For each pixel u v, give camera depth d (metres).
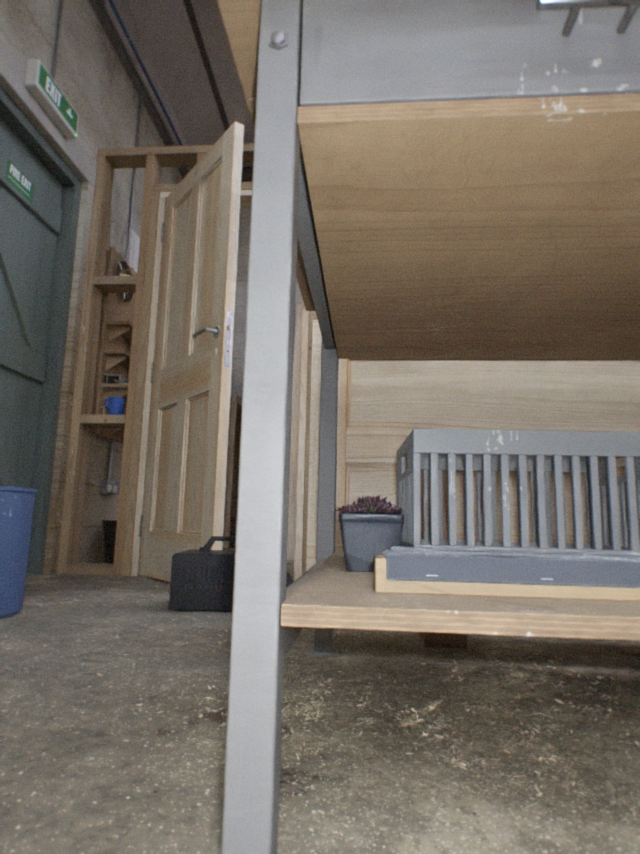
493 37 0.544
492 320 1.067
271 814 0.443
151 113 3.850
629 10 0.509
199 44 3.760
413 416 1.637
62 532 2.799
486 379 1.637
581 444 0.894
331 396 1.323
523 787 0.631
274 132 0.540
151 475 2.747
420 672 1.103
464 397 1.634
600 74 0.528
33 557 2.671
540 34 0.540
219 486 2.205
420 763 0.687
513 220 0.715
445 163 0.605
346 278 0.898
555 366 1.627
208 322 2.464
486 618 0.454
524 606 0.489
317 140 0.573
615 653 1.311
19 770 0.642
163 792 0.599
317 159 0.603
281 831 0.530
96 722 0.796
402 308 1.018
